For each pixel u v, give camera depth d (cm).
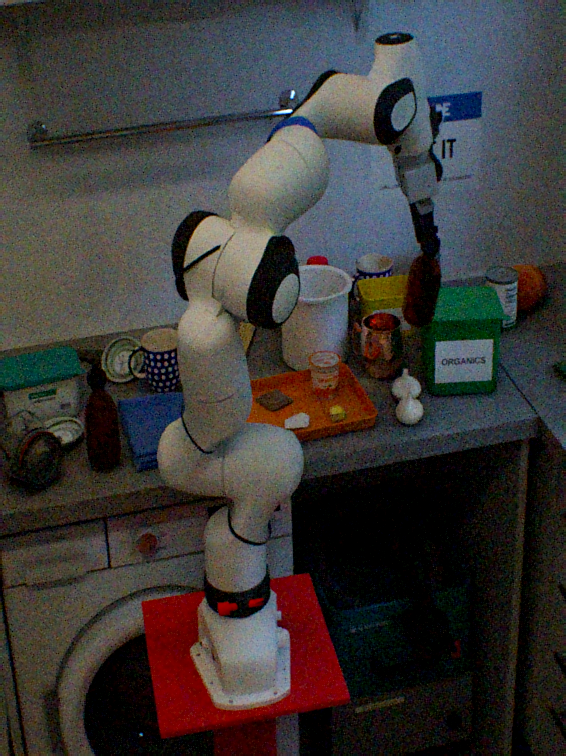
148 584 252.1
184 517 247.8
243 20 271.0
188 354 191.2
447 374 257.5
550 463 259.1
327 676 221.9
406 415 248.4
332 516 308.7
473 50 286.5
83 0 261.0
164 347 267.8
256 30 272.5
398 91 209.7
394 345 262.4
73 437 249.7
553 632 267.5
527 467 260.8
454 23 283.0
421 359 273.2
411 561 305.4
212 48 271.6
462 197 299.8
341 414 251.9
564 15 288.7
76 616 250.7
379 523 299.9
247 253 188.1
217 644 218.1
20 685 253.6
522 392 259.8
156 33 267.4
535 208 305.7
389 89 209.0
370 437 247.5
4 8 257.6
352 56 280.1
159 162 278.3
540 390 260.2
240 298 188.3
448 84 288.2
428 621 269.7
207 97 275.4
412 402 249.1
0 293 280.4
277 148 192.4
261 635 218.0
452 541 310.6
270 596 225.0
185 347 191.1
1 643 245.2
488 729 298.9
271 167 189.7
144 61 269.0
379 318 269.0
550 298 295.8
